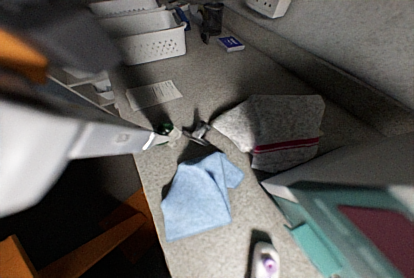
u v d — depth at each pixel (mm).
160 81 393
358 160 145
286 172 220
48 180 60
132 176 1079
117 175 1084
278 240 201
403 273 83
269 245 189
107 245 569
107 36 65
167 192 237
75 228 904
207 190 224
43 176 56
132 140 143
